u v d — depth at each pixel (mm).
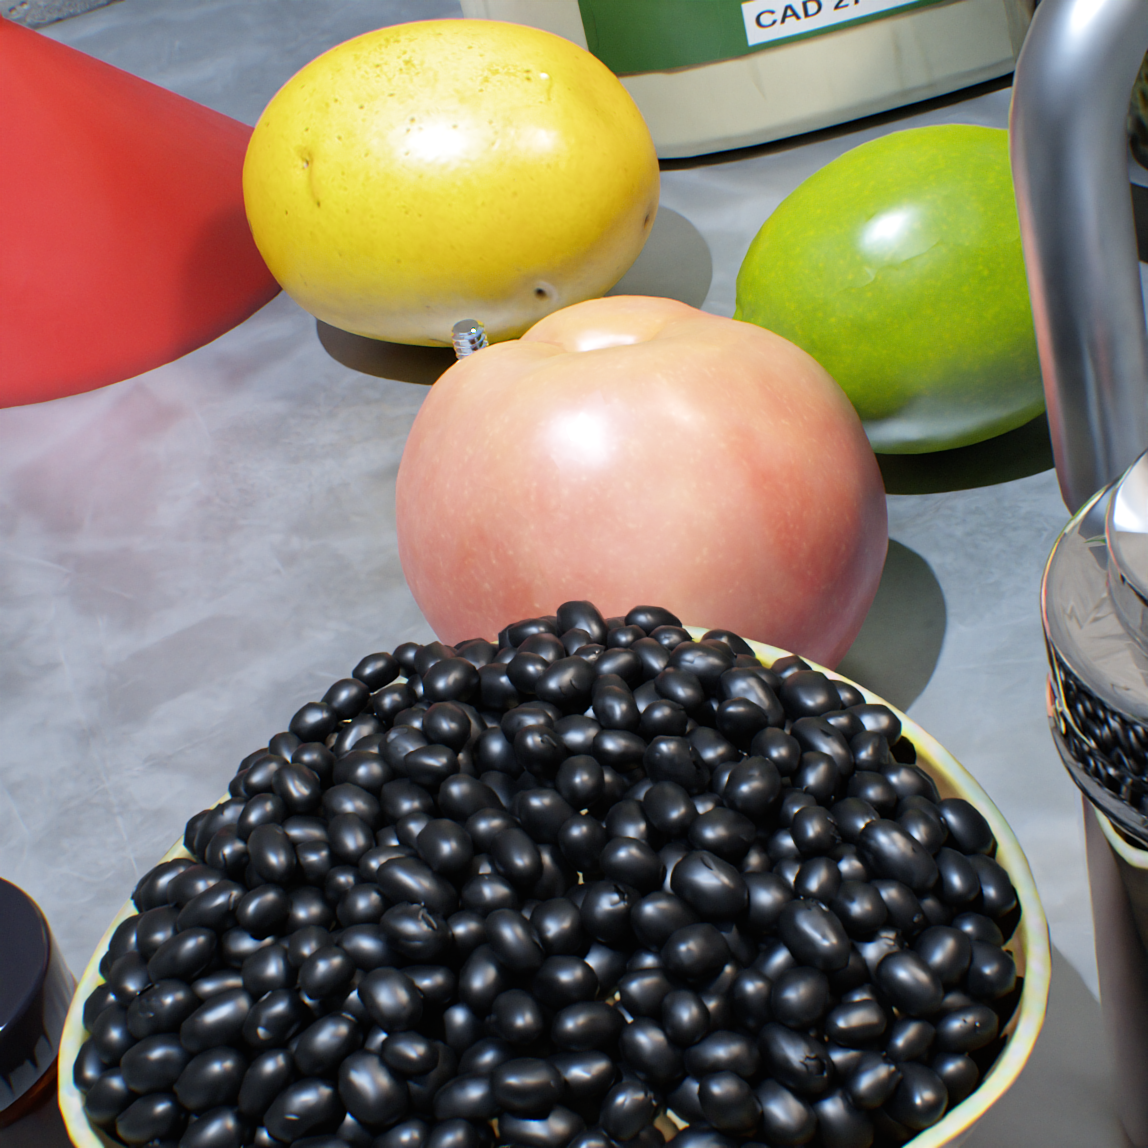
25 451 632
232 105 743
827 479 483
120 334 645
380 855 394
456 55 600
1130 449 426
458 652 442
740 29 655
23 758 549
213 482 610
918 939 385
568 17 657
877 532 499
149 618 577
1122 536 371
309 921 395
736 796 392
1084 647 371
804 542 478
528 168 588
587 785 396
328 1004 382
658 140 672
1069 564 384
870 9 660
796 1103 370
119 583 588
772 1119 369
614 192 597
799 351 498
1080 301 409
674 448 469
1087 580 381
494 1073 367
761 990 375
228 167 672
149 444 626
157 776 538
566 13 657
